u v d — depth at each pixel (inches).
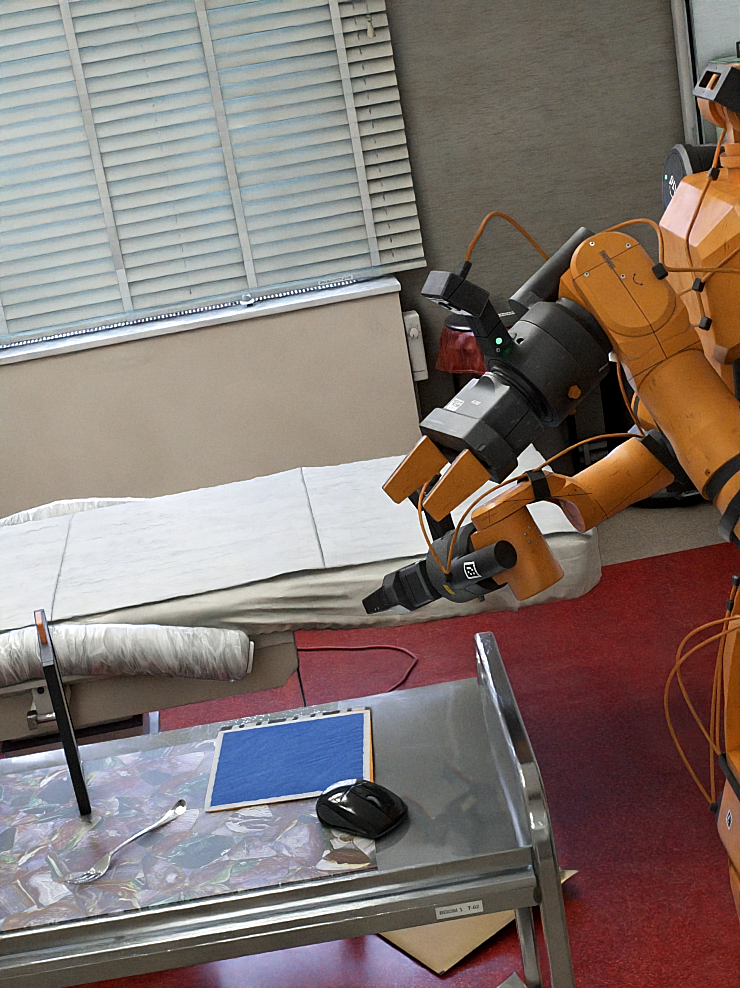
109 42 173.43
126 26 173.84
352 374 183.29
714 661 144.93
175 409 182.23
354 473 125.26
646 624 155.01
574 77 183.45
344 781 71.97
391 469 124.86
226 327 179.97
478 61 181.69
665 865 114.99
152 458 183.70
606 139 186.08
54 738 117.24
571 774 129.80
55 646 101.49
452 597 75.94
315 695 152.17
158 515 122.49
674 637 151.17
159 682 110.08
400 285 180.31
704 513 180.85
